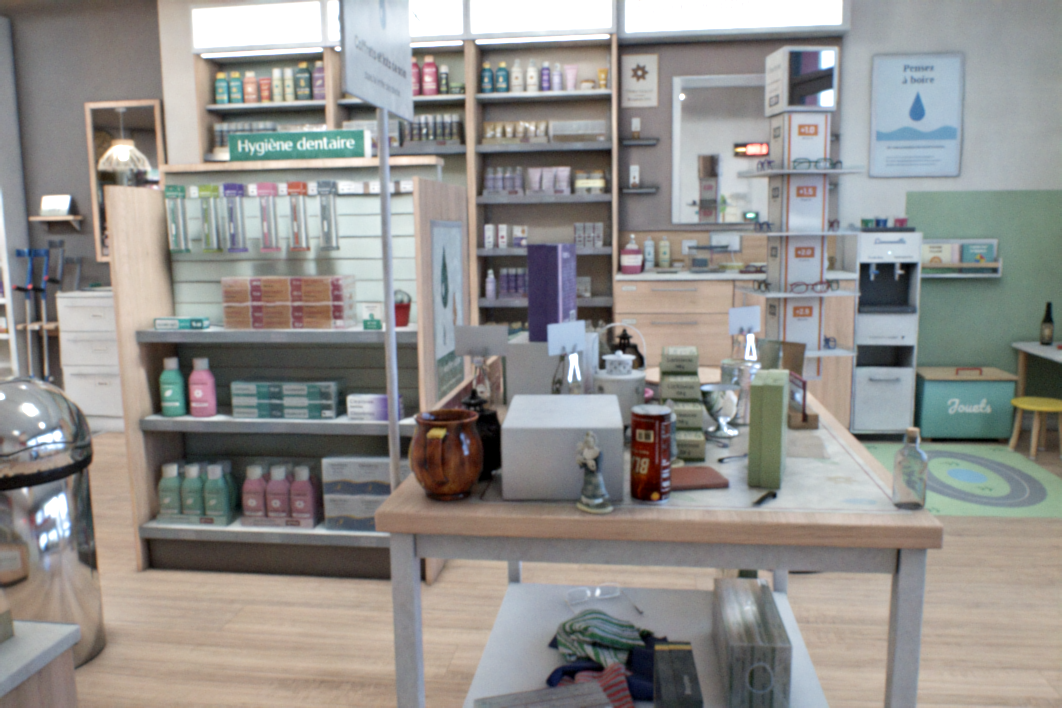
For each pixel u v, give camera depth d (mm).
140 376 2891
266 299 2828
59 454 2156
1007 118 4497
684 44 4636
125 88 5112
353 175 2936
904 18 4492
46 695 1289
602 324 4578
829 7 4348
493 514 1079
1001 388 4384
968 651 2270
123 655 2319
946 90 4504
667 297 4391
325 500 2814
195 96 5062
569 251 1546
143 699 2095
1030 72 4449
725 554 1066
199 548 2901
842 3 4338
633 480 1114
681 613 1915
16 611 2134
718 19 4428
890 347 4720
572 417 1166
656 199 4777
